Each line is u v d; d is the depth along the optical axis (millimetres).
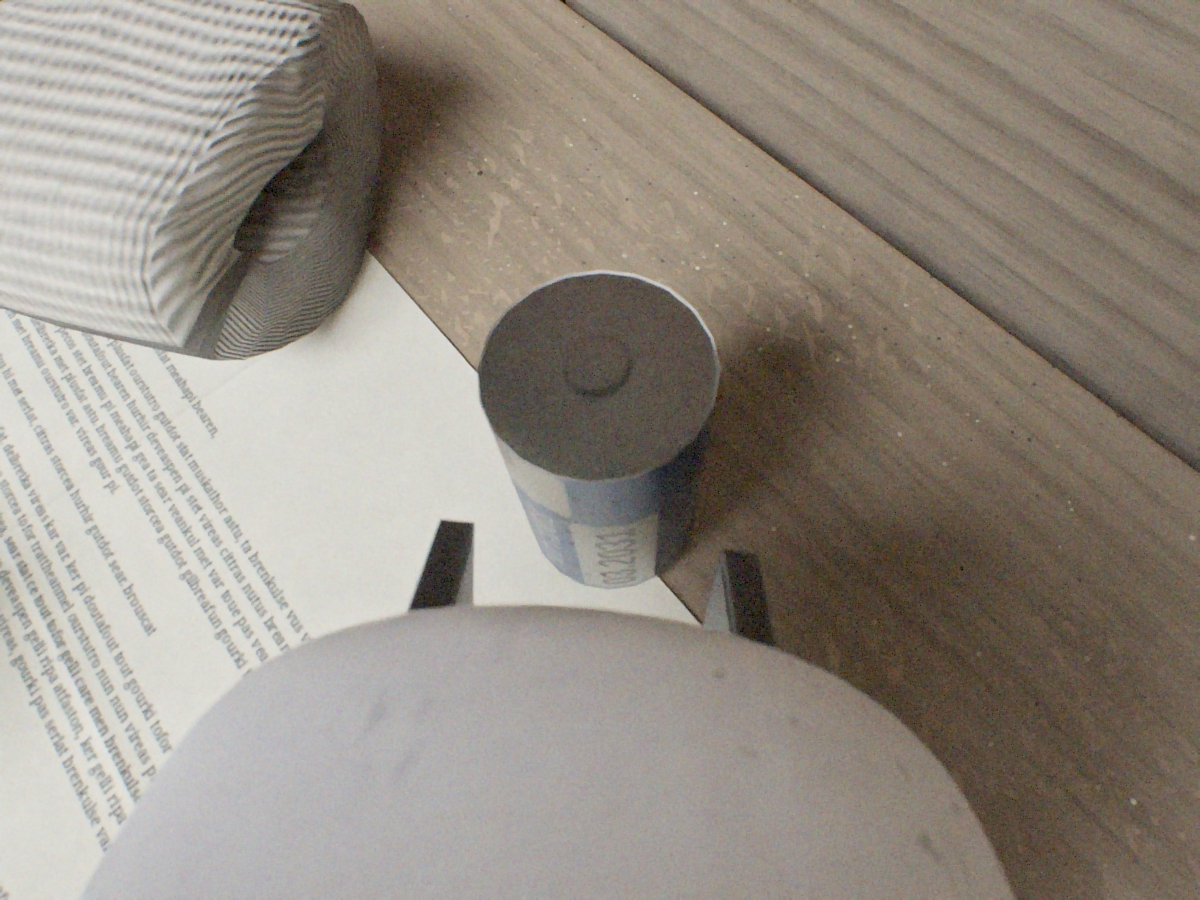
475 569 160
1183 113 123
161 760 150
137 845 51
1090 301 160
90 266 142
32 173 142
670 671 56
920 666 146
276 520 168
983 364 169
